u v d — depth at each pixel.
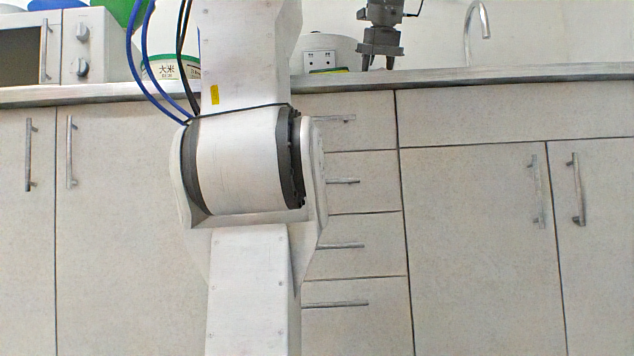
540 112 1.338
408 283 1.295
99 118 1.311
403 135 1.323
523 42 1.976
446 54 1.963
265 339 0.692
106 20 1.491
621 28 1.617
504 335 1.265
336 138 1.318
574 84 1.350
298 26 0.848
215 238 0.752
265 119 0.726
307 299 1.265
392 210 1.298
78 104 1.329
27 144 1.254
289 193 0.726
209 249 0.763
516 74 1.308
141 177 1.294
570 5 1.924
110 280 1.261
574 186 1.316
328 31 1.965
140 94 1.281
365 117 1.326
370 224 1.292
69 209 1.280
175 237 1.277
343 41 1.524
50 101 1.290
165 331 1.248
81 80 1.449
